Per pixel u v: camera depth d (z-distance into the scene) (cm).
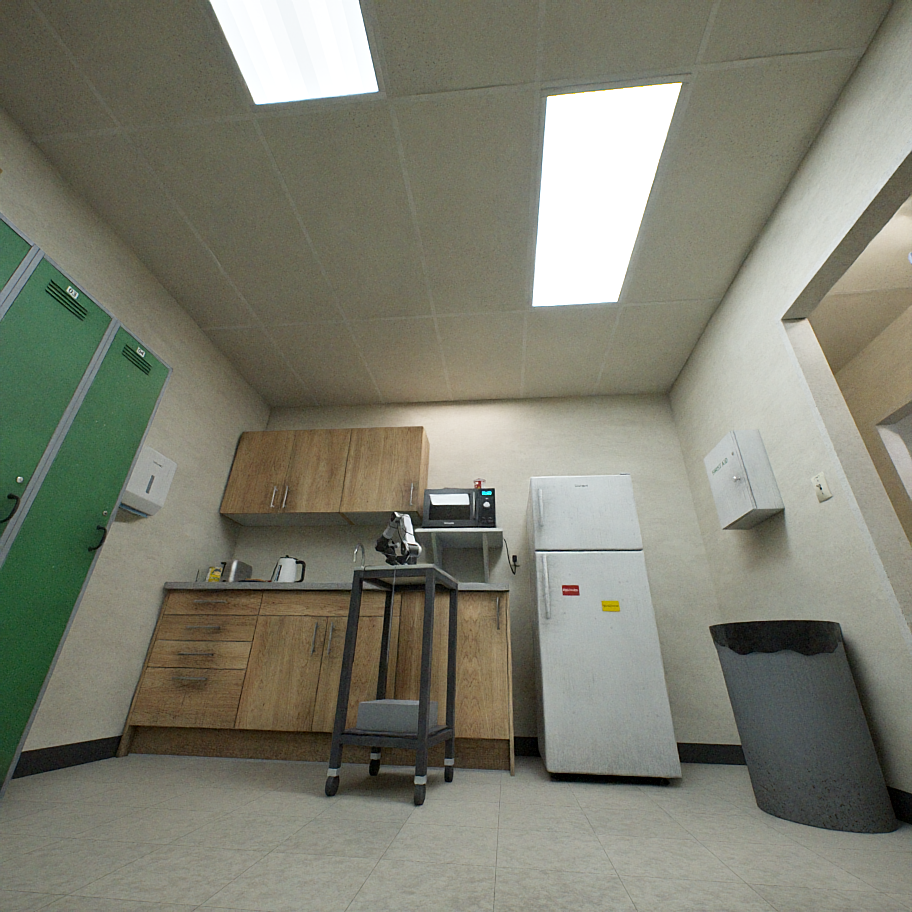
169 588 262.8
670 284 262.1
